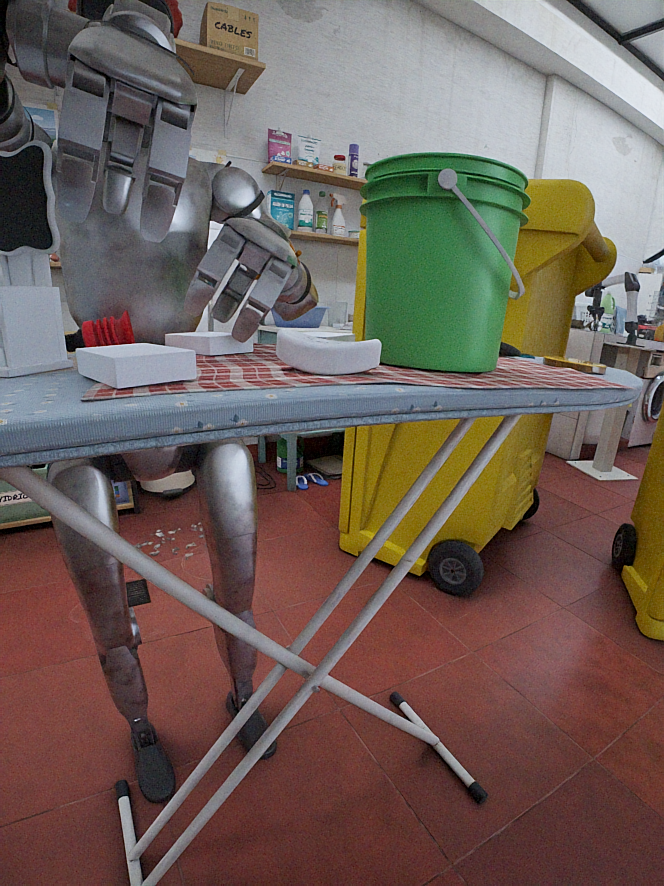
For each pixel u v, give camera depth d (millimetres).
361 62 2059
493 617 1470
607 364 3671
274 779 893
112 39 247
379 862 746
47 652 1152
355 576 688
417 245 390
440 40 2198
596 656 1298
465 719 1075
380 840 785
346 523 1744
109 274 518
